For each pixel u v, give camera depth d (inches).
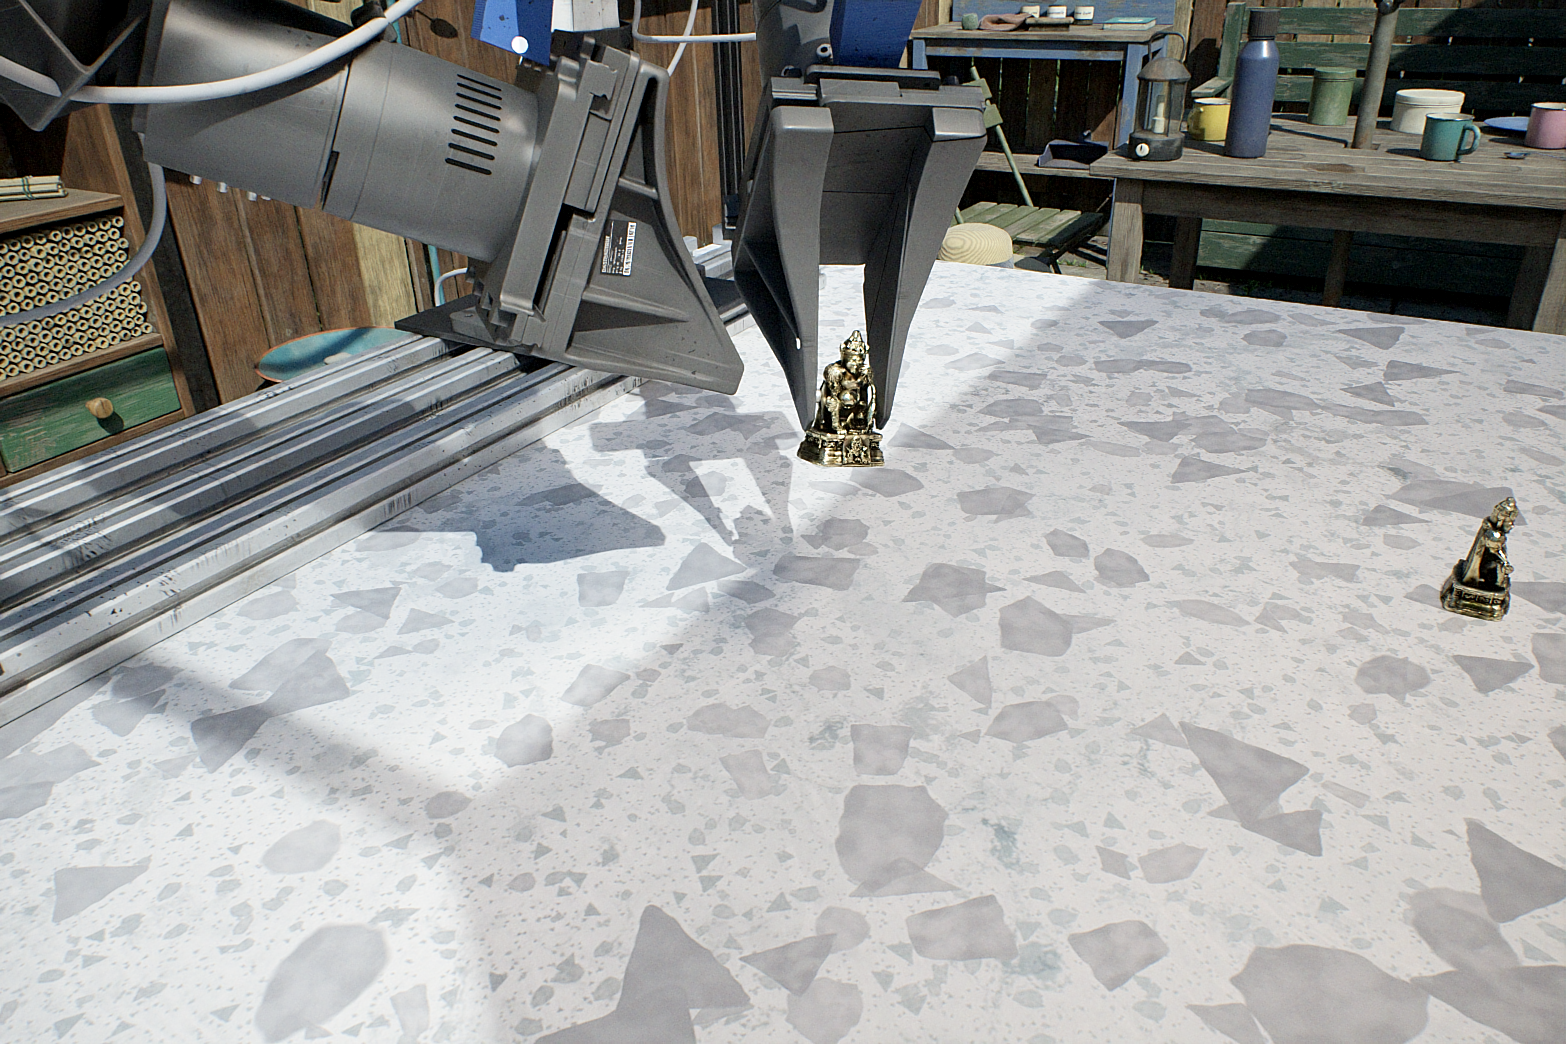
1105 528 23.64
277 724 18.53
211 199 79.00
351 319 91.54
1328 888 14.85
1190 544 22.96
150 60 12.51
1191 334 34.23
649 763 17.42
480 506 25.32
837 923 14.55
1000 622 20.62
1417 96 97.41
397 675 19.66
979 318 36.12
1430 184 80.81
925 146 16.40
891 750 17.54
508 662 19.92
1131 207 91.71
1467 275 143.96
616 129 14.09
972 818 16.17
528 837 16.08
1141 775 16.88
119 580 20.55
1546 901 14.56
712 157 131.43
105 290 17.55
